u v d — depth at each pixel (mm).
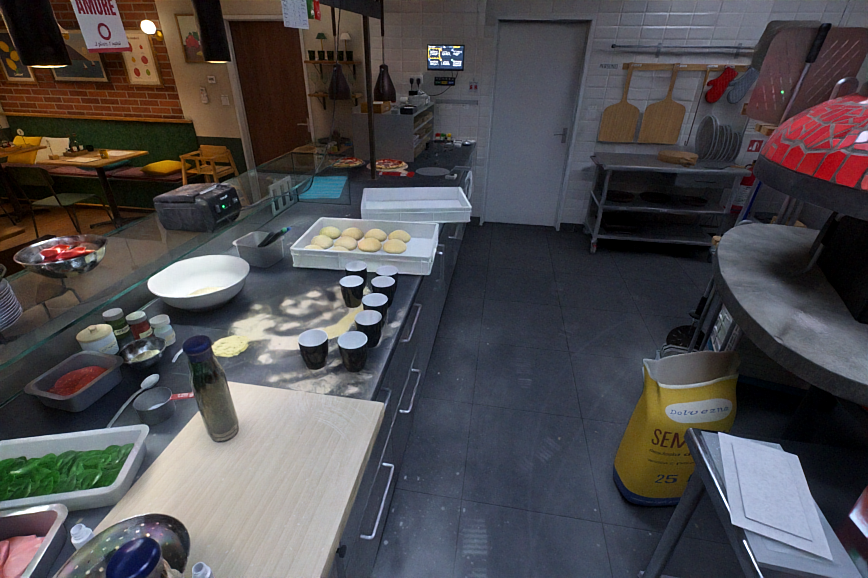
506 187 4765
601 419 2311
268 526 813
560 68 4122
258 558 761
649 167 3747
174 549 751
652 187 4399
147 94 4851
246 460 943
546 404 2405
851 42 1644
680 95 3968
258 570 744
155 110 4927
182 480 897
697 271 3918
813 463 1014
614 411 2364
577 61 4070
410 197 2631
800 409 2049
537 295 3492
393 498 1887
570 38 3991
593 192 4371
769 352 1140
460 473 2003
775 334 1135
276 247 1845
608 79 4005
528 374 2628
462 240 4501
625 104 4043
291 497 866
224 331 1409
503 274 3817
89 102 5021
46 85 5011
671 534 1217
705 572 1632
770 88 1795
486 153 4507
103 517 845
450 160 3700
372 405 1094
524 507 1857
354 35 4196
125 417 1075
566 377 2608
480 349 2845
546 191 4710
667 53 3831
